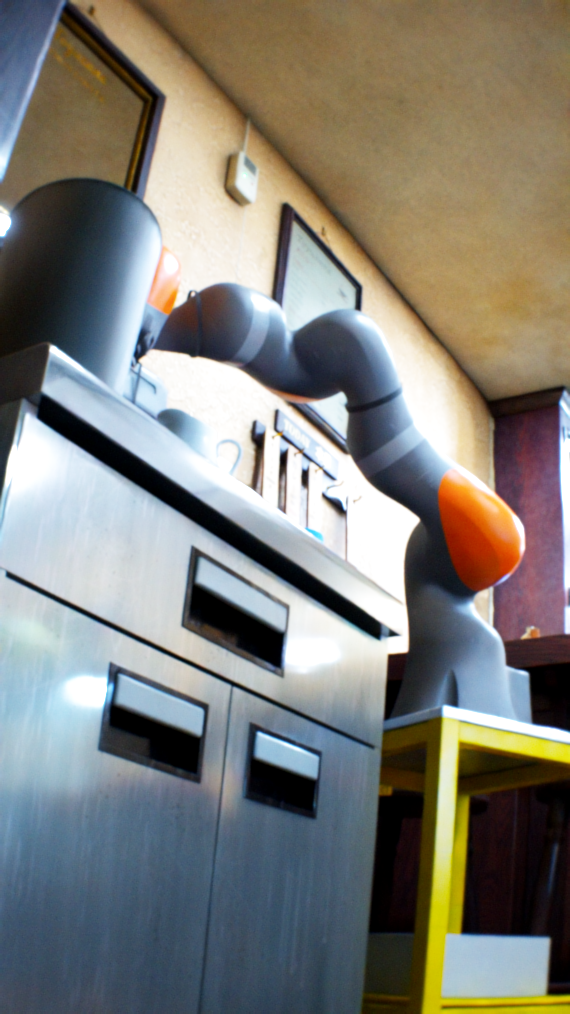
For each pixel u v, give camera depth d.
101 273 1.171
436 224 2.984
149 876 0.996
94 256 1.169
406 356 3.282
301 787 1.293
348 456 2.826
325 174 2.835
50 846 0.892
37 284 1.155
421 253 3.118
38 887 0.869
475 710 1.657
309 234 2.800
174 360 2.215
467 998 1.437
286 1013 1.151
